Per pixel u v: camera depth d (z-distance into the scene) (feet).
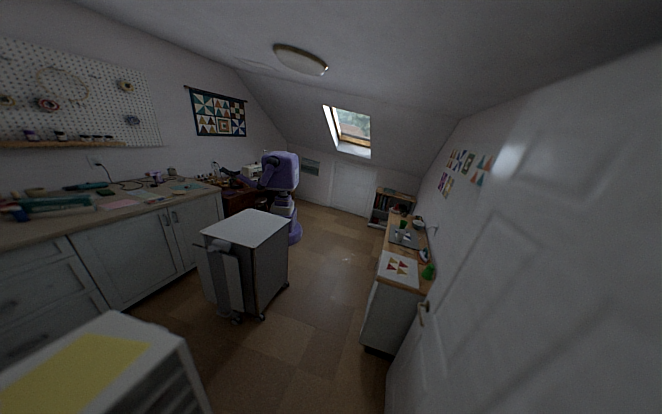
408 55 2.489
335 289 6.534
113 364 1.863
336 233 9.894
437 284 2.956
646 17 1.181
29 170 3.680
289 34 2.730
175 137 5.865
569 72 1.988
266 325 4.960
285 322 5.138
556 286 1.171
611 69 1.194
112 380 1.765
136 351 1.988
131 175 5.126
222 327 4.690
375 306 4.136
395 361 4.045
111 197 4.196
